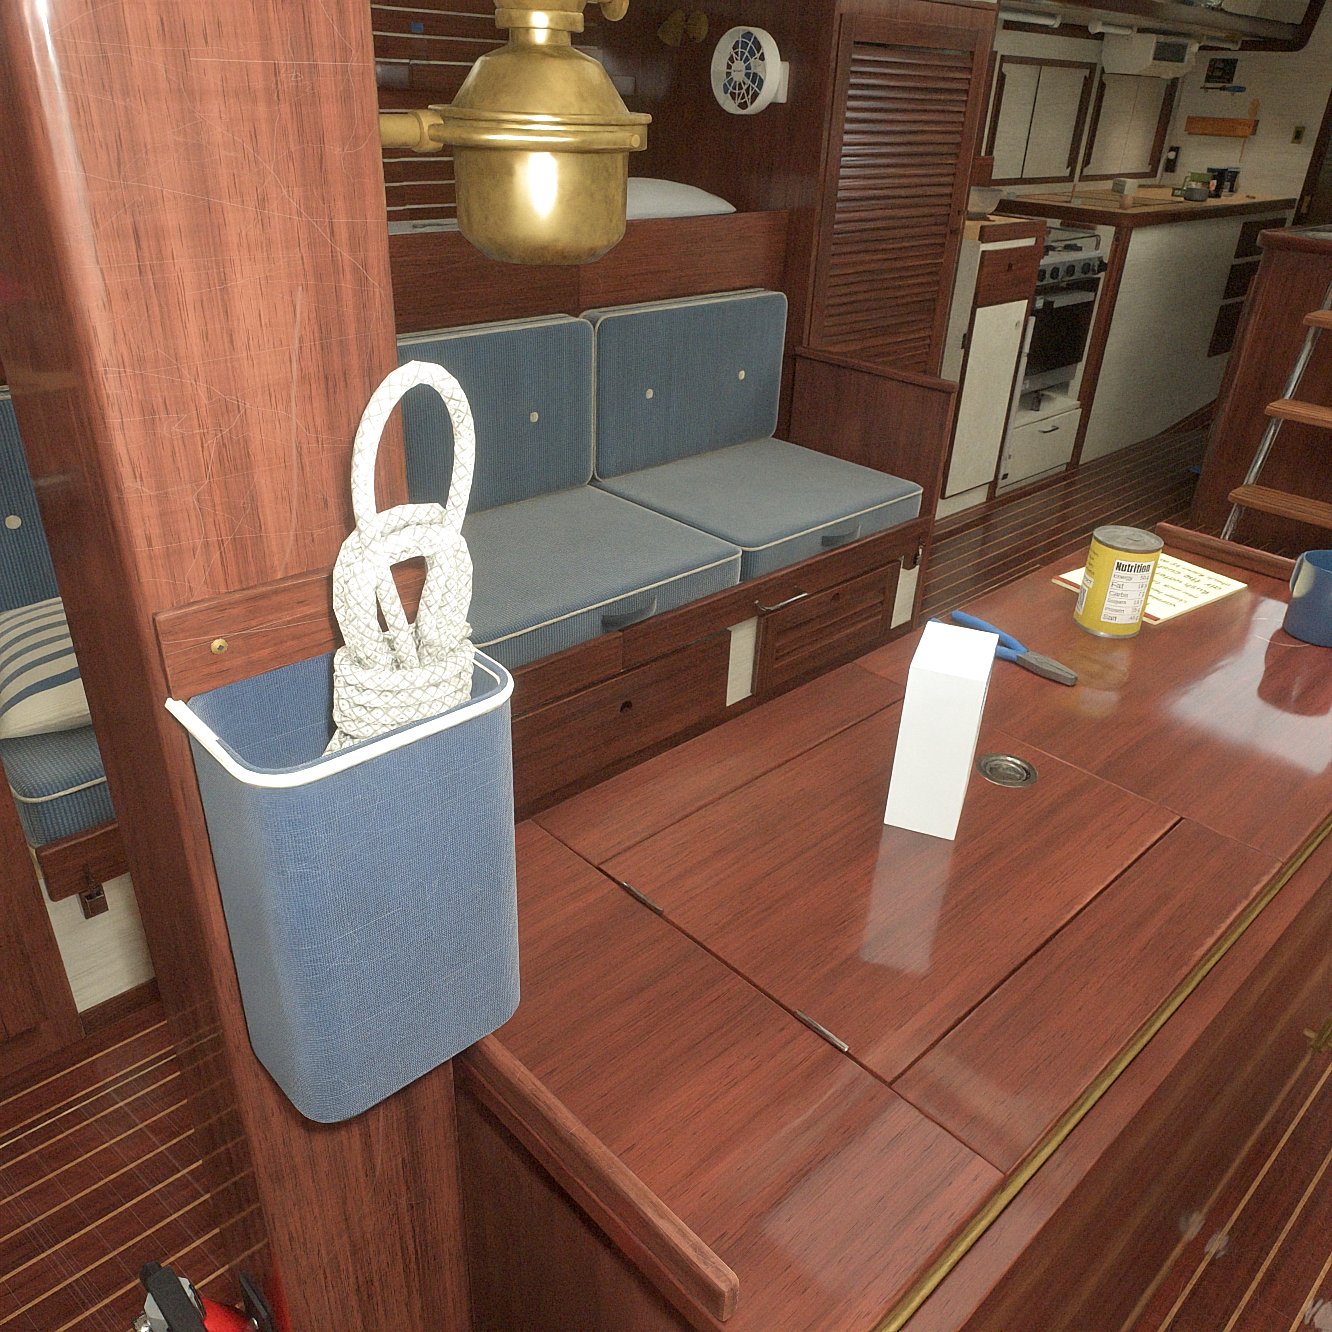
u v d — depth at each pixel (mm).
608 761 2212
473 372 2249
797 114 2711
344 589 415
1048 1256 683
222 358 418
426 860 476
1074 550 3531
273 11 386
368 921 466
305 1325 676
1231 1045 908
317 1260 658
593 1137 612
